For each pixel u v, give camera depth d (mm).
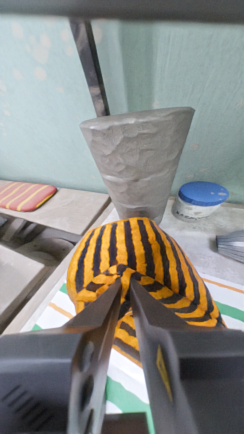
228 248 178
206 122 178
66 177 441
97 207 386
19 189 476
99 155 109
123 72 159
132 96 178
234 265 191
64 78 185
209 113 168
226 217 265
